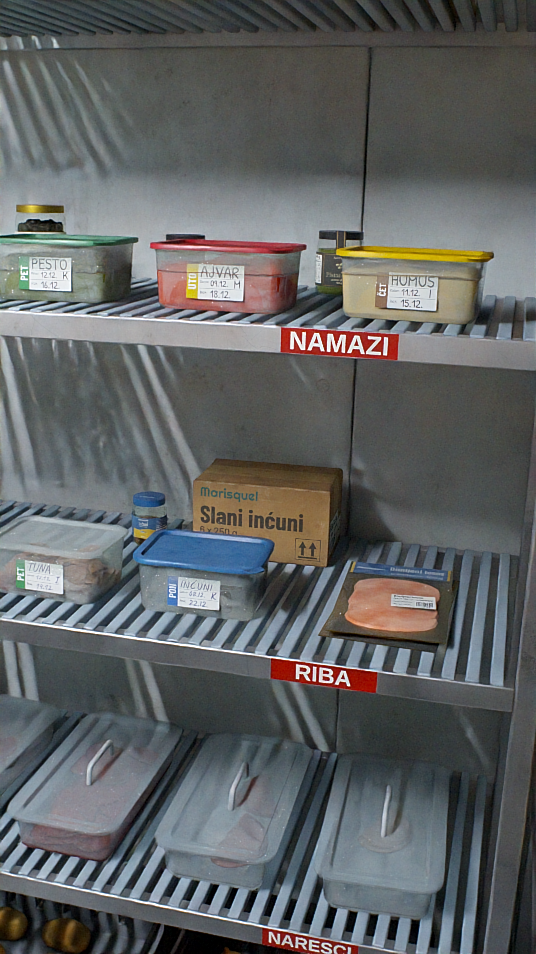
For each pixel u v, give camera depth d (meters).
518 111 1.433
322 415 1.626
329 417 1.624
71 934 1.784
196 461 1.702
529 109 1.429
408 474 1.617
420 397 1.579
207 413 1.674
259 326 1.119
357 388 1.600
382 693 1.200
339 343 1.101
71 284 1.243
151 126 1.571
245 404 1.654
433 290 1.132
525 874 1.715
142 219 1.614
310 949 1.325
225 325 1.128
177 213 1.598
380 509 1.644
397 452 1.612
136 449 1.724
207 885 1.408
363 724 1.755
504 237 1.484
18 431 1.772
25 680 1.909
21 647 1.891
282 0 1.234
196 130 1.555
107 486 1.756
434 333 1.089
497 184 1.467
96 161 1.608
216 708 1.820
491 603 1.639
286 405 1.637
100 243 1.215
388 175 1.502
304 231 1.556
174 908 1.365
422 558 1.604
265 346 1.123
